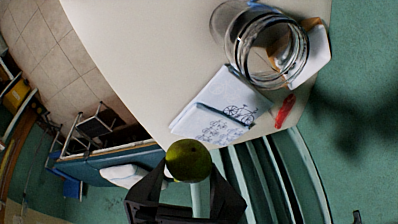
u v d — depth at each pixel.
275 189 0.381
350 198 0.163
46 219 0.768
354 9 0.086
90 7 0.122
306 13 0.155
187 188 1.168
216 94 0.265
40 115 1.185
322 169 0.295
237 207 0.109
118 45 0.179
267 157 0.453
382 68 0.078
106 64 0.197
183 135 0.340
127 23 0.157
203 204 0.371
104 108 1.335
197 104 0.274
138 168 0.800
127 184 0.854
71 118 1.352
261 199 0.403
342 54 0.163
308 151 0.364
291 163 0.391
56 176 1.250
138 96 0.259
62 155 0.931
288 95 0.307
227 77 0.238
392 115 0.071
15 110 0.650
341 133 0.214
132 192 0.107
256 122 0.374
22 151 0.802
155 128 0.338
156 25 0.168
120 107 1.362
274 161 0.392
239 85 0.253
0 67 0.374
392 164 0.063
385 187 0.068
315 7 0.142
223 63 0.230
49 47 0.689
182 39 0.191
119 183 0.830
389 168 0.069
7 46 0.398
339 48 0.166
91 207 1.159
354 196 0.151
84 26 0.140
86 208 1.153
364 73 0.122
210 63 0.228
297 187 0.325
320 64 0.186
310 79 0.272
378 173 0.095
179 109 0.300
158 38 0.184
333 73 0.208
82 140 1.713
